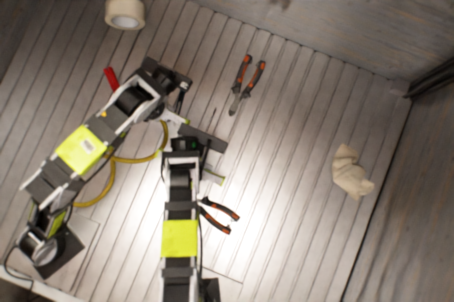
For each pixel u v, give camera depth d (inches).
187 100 49.15
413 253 34.92
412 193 39.66
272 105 49.07
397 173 45.26
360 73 49.50
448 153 35.88
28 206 48.23
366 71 49.52
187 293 28.89
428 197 36.25
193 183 34.27
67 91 49.29
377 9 36.56
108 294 46.64
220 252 47.15
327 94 49.21
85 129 32.86
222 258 47.07
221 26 50.18
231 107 48.59
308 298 46.57
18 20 48.21
